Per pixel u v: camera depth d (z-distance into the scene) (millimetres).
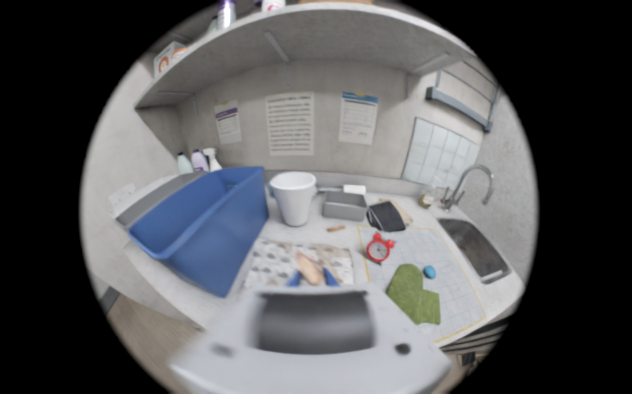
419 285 203
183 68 157
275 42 178
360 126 434
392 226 372
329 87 359
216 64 215
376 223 397
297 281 137
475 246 333
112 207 184
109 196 167
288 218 368
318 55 263
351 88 349
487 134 230
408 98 313
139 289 264
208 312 172
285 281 246
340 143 494
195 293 197
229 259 226
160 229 194
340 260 267
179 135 487
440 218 416
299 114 437
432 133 365
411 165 478
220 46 140
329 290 88
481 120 212
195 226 138
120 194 216
